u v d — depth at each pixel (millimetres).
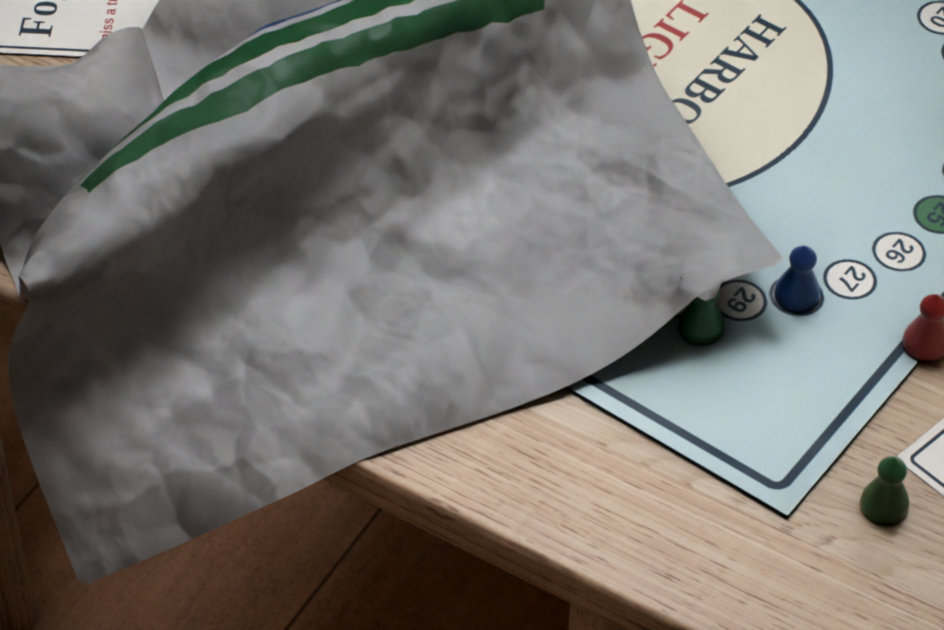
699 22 1181
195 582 1873
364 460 1024
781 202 1111
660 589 987
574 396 1046
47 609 1856
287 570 1881
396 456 1025
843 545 1001
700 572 992
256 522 1908
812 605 984
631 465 1024
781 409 1040
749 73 1160
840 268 1088
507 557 1007
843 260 1091
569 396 1046
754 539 1003
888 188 1117
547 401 1044
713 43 1172
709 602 984
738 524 1007
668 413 1038
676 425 1034
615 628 1351
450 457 1025
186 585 1871
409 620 1855
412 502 1017
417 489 1015
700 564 995
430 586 1874
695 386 1047
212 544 1894
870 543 1002
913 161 1127
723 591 987
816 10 1187
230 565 1883
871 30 1179
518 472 1021
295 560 1887
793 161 1126
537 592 1872
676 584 989
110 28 1174
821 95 1152
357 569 1883
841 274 1086
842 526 1007
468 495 1014
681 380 1049
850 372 1053
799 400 1043
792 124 1141
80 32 1172
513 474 1021
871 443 1033
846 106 1148
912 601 985
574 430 1035
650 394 1044
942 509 1013
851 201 1112
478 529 1006
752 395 1044
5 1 1184
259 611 1858
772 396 1044
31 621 1839
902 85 1157
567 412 1040
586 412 1041
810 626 978
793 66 1163
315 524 1907
